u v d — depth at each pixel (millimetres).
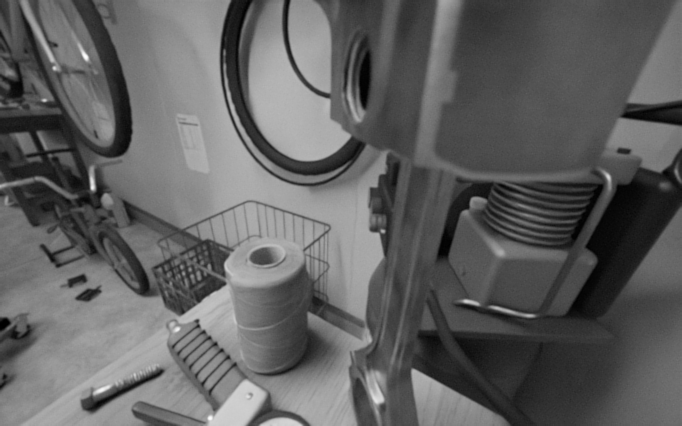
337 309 1288
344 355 262
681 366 358
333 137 953
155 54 1307
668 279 426
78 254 1819
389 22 59
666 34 494
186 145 1462
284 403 221
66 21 1002
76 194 1306
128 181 2069
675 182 214
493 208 390
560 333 377
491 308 388
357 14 73
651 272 469
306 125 995
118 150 1040
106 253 1506
